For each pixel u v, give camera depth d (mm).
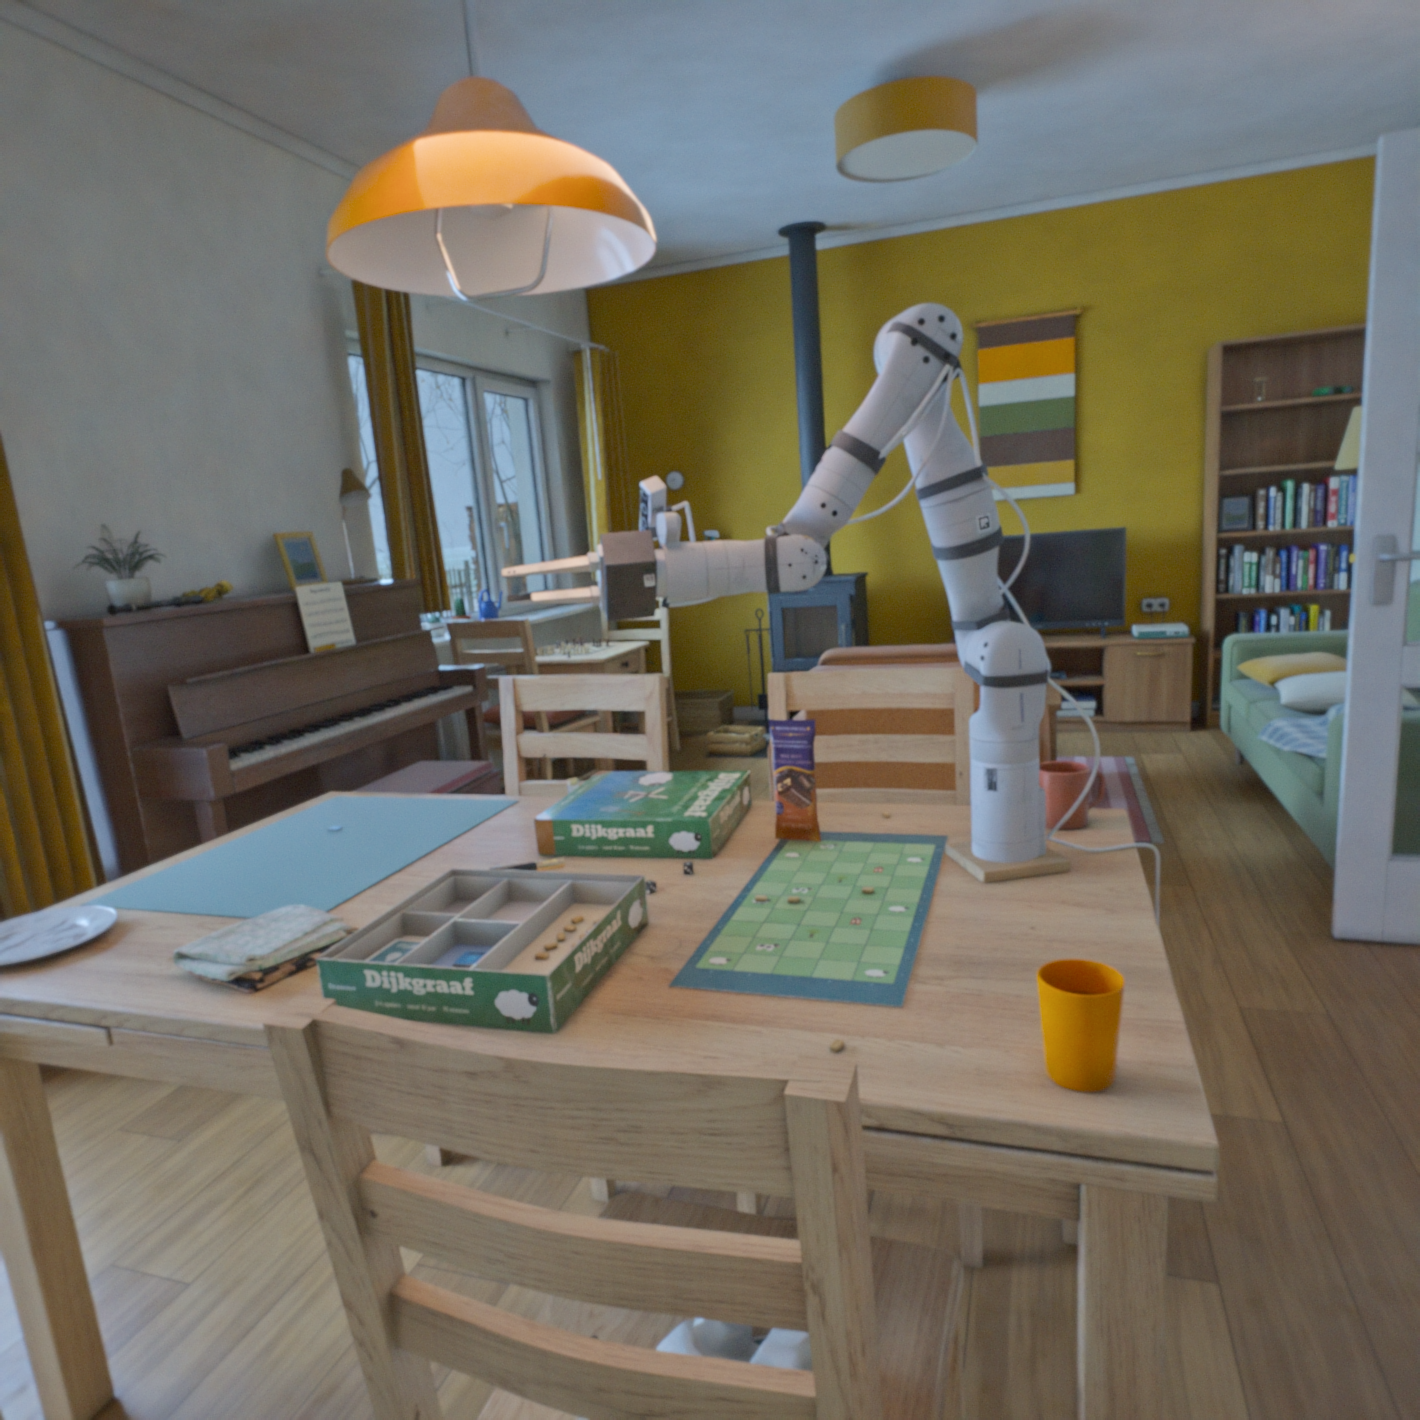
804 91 3583
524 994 1010
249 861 1662
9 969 1287
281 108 3395
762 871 1426
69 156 2824
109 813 2709
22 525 2688
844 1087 534
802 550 1205
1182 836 3579
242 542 3429
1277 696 3835
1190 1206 1732
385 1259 732
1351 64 3718
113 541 2952
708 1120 563
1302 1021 2296
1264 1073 2105
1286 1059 2150
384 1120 652
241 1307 1669
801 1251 568
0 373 2633
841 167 3715
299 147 3680
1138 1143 781
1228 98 3953
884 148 3555
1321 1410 1334
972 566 1294
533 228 1409
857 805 1721
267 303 3546
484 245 1420
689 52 3221
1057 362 5251
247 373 3455
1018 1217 1738
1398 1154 1823
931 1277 1032
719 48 3210
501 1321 700
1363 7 3272
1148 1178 785
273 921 1302
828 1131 533
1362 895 2635
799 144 4087
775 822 1559
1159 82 3746
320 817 1906
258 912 1418
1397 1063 2104
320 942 1243
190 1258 1796
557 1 2853
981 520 1255
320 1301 1669
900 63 3418
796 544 1207
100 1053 1272
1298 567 4877
